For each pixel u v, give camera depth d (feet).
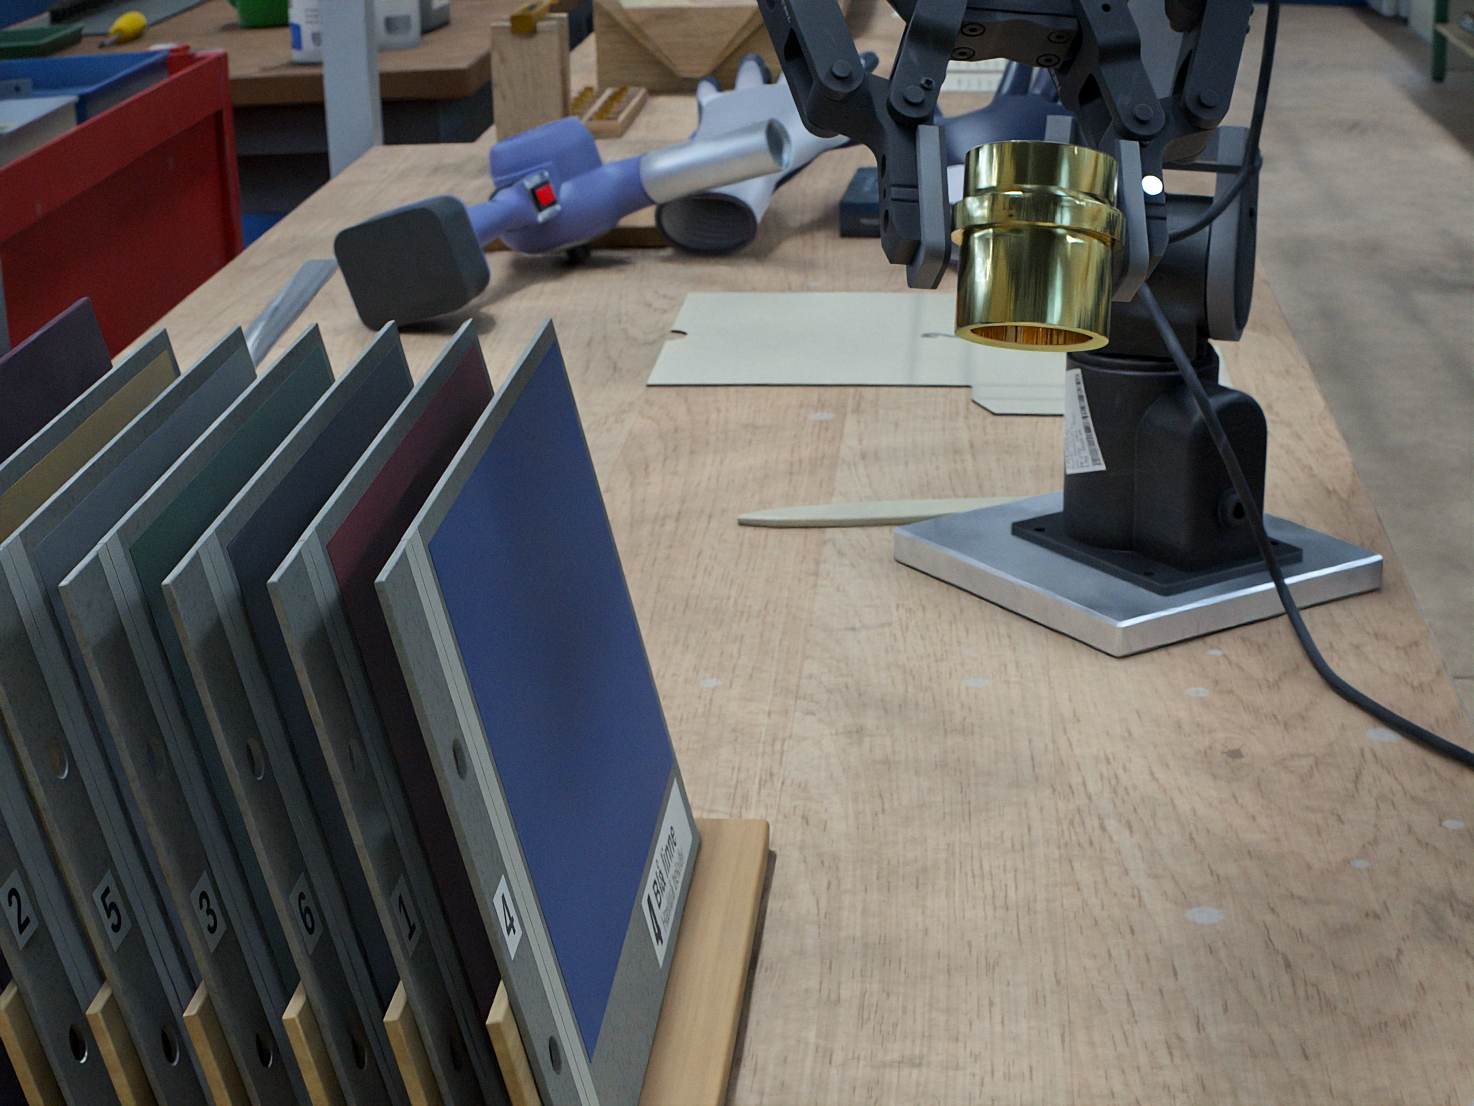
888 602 3.527
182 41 9.478
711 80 5.921
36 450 2.191
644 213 5.742
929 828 2.871
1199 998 2.506
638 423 4.359
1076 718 3.144
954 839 2.844
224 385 2.461
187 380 2.366
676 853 2.629
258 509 2.039
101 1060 2.114
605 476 4.088
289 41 9.278
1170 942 2.613
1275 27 3.150
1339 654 3.321
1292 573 3.454
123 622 1.929
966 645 3.374
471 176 6.526
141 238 7.386
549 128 5.333
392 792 2.003
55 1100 2.038
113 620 1.911
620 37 8.921
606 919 2.285
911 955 2.603
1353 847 2.801
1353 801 2.909
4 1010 1.978
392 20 8.862
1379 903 2.678
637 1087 2.287
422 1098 1.977
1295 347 4.758
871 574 3.632
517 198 5.230
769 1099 2.360
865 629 3.435
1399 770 2.984
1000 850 2.816
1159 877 2.746
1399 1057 2.392
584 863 2.243
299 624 1.857
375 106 7.130
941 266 2.040
